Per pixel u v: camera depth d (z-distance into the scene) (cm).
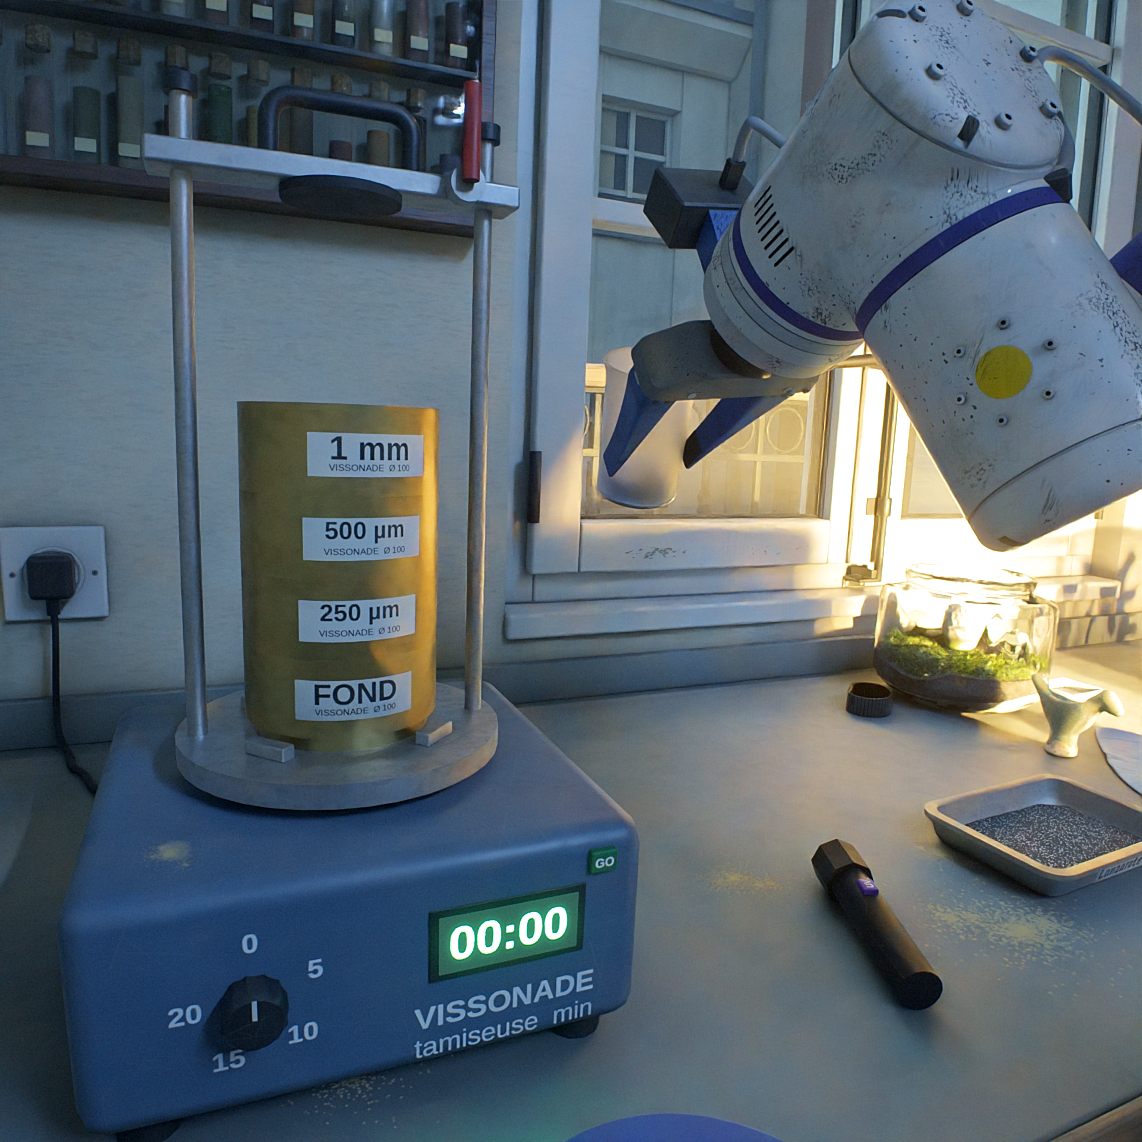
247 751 39.8
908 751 81.7
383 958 34.8
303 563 38.7
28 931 47.2
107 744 75.4
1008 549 35.0
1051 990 45.5
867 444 108.4
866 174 34.4
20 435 70.4
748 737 84.1
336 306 78.9
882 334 36.2
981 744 84.2
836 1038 41.5
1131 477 30.1
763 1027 42.2
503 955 37.0
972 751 82.2
